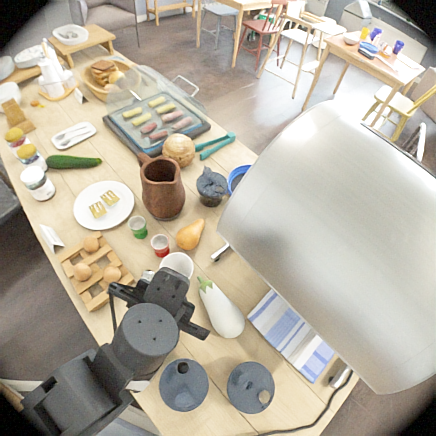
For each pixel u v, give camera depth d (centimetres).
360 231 32.5
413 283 29.4
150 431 93.0
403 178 33.5
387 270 30.8
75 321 126.4
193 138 95.8
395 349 30.8
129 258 68.3
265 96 261.0
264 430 49.6
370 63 176.0
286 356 57.5
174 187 63.3
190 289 65.4
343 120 39.3
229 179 85.6
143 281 36.5
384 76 176.8
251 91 263.6
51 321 124.6
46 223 71.2
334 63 335.9
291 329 61.1
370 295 31.9
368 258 31.9
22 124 87.7
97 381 23.1
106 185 79.0
